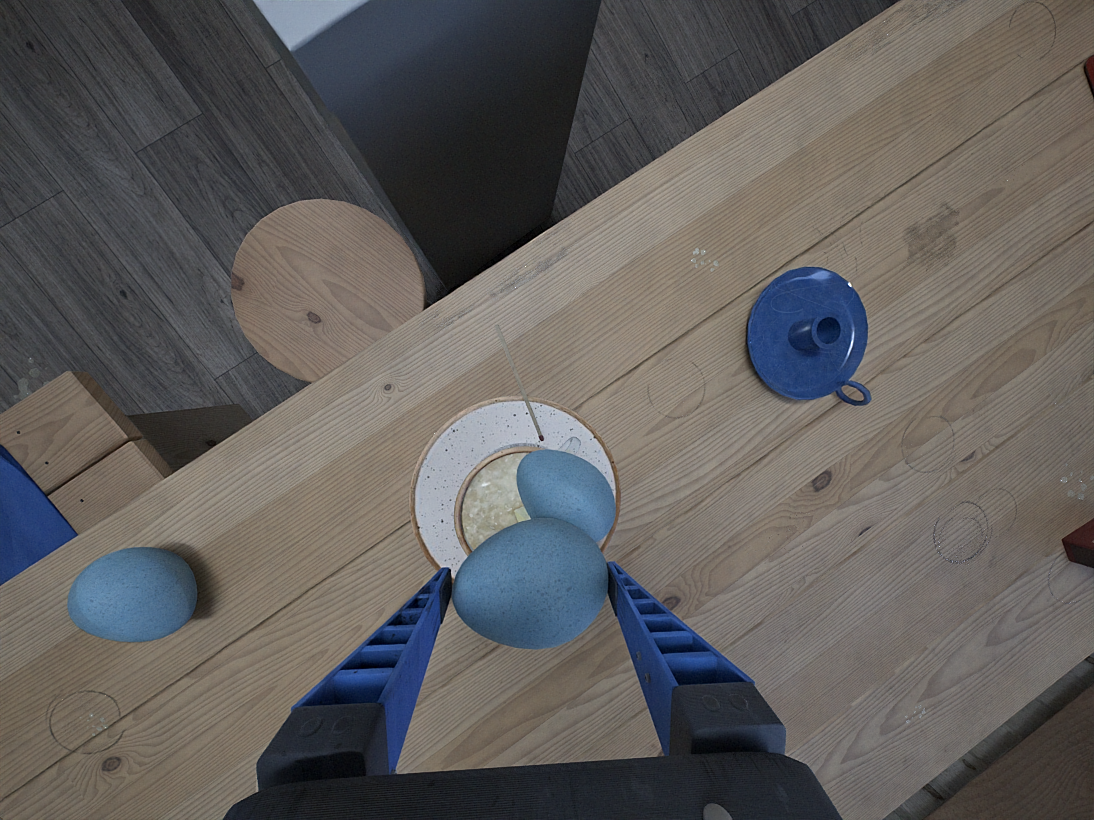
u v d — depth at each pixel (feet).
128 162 2.944
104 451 1.793
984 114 1.111
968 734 1.283
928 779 1.279
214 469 0.944
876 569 1.190
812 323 0.993
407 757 1.061
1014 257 1.160
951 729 1.273
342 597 1.006
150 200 2.981
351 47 1.010
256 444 0.951
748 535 1.129
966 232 1.134
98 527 0.924
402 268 1.851
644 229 1.022
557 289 1.007
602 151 3.352
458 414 0.948
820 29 3.493
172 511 0.941
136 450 1.810
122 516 0.929
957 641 1.248
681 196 1.026
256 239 1.767
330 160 3.107
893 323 1.130
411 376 0.982
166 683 0.971
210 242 3.053
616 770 0.242
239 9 2.950
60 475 1.779
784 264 1.078
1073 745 1.871
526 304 1.001
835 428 1.135
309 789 0.232
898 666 1.229
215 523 0.955
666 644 0.386
